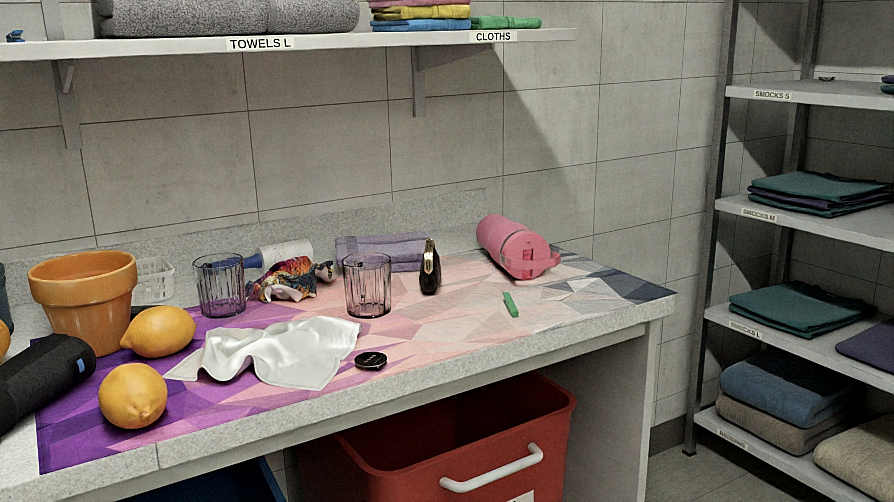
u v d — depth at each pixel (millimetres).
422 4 1191
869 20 1970
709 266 2094
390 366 973
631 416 1330
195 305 1207
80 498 814
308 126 1427
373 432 1576
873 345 1832
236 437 854
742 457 2277
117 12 942
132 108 1251
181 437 818
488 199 1704
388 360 991
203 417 853
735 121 2102
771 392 2027
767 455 2021
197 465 879
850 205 1865
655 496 2099
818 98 1711
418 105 1528
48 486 753
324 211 1491
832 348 1853
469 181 1663
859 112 2039
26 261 1208
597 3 1727
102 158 1246
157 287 1287
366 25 1437
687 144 2018
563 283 1272
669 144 1980
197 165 1334
